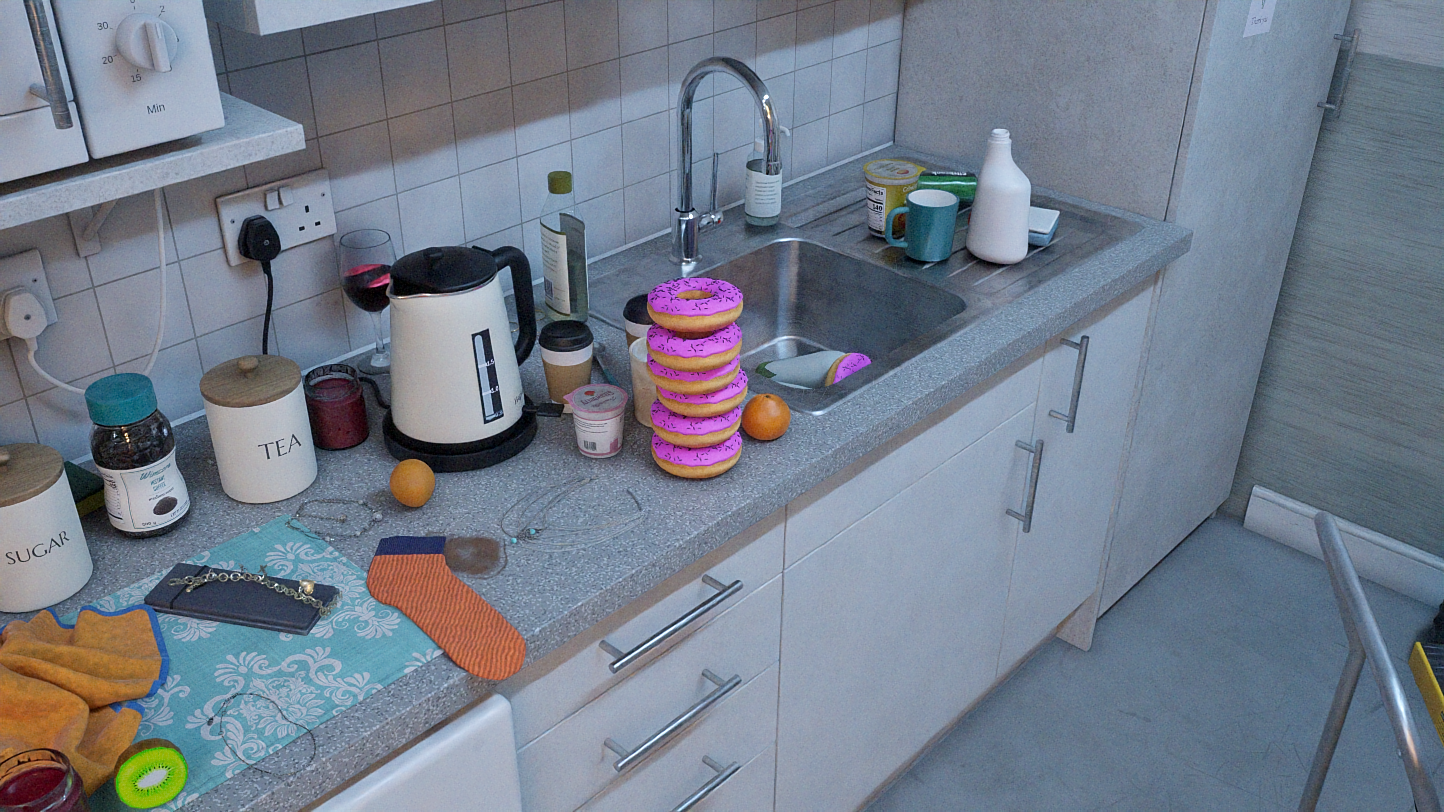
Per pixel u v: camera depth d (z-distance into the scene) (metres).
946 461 1.865
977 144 2.380
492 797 1.291
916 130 2.463
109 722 1.139
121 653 1.217
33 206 0.988
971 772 2.321
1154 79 2.102
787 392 1.654
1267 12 2.138
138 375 1.348
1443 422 2.594
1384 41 2.414
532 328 1.606
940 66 2.374
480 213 1.813
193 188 1.492
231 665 1.208
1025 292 1.912
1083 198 2.252
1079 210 2.197
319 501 1.442
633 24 1.898
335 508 1.430
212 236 1.530
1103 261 2.021
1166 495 2.638
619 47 1.894
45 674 1.127
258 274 1.592
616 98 1.925
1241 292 2.537
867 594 1.827
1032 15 2.209
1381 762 2.349
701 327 1.384
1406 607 2.730
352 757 1.133
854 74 2.329
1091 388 2.157
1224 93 2.129
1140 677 2.539
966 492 1.946
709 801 1.705
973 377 1.741
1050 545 2.270
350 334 1.724
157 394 1.550
